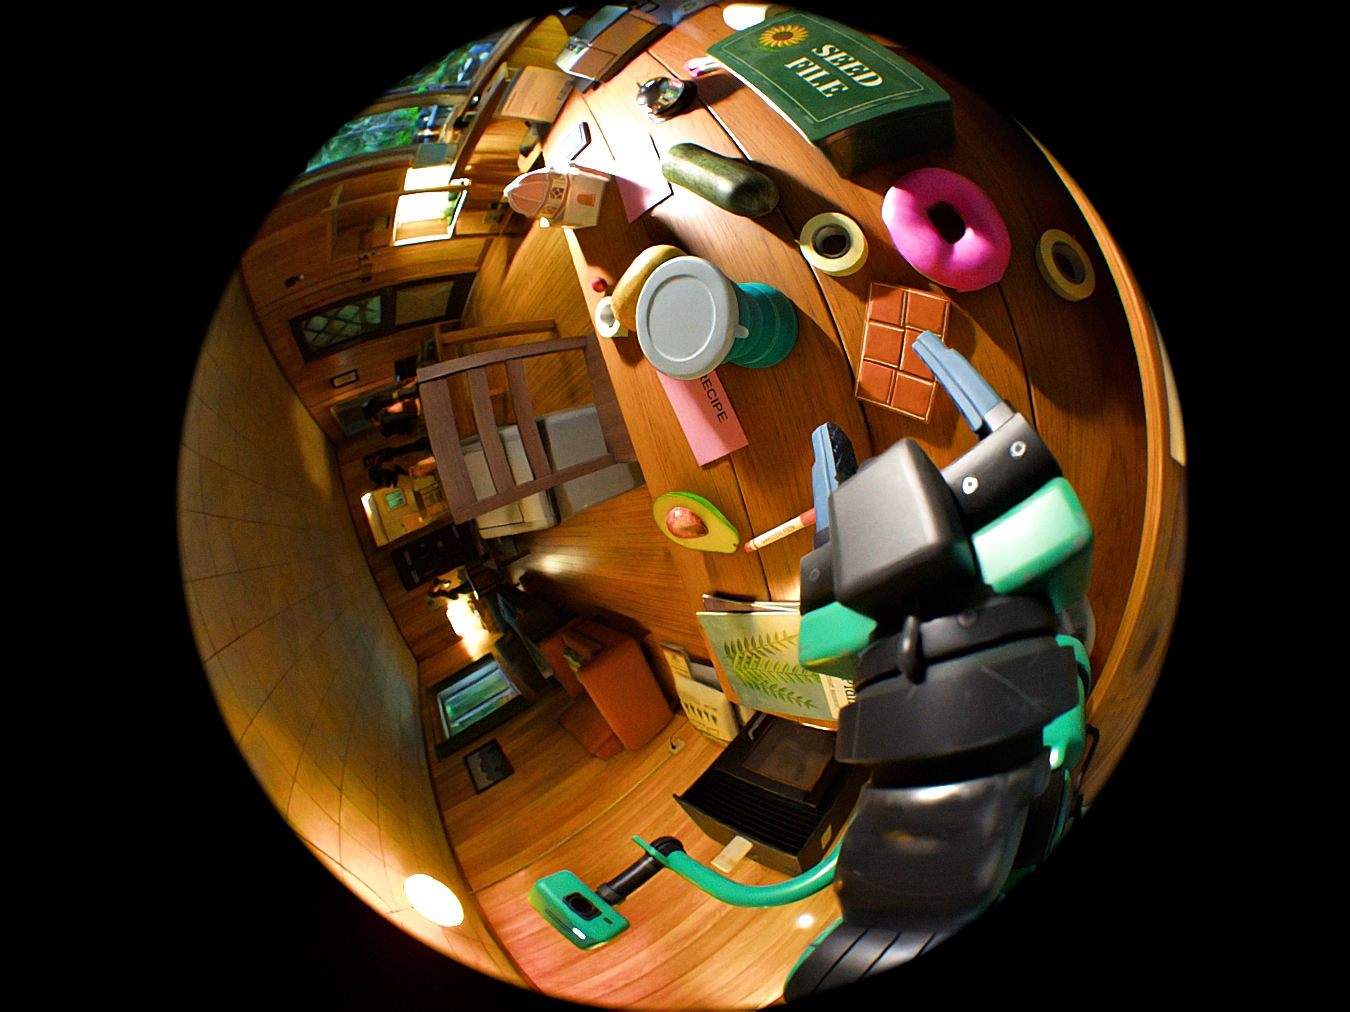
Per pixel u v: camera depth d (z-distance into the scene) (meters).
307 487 1.956
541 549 3.166
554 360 1.851
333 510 2.820
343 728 0.948
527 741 2.305
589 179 0.290
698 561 0.462
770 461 0.332
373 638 2.638
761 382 0.306
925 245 0.132
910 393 0.210
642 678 2.072
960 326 0.165
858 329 0.225
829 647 0.070
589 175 0.279
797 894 0.117
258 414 0.868
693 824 1.314
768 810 0.813
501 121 0.750
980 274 0.117
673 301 0.202
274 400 1.167
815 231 0.194
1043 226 0.062
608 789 1.699
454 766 1.945
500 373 2.497
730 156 0.206
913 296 0.176
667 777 1.733
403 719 2.126
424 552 4.785
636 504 1.786
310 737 0.547
